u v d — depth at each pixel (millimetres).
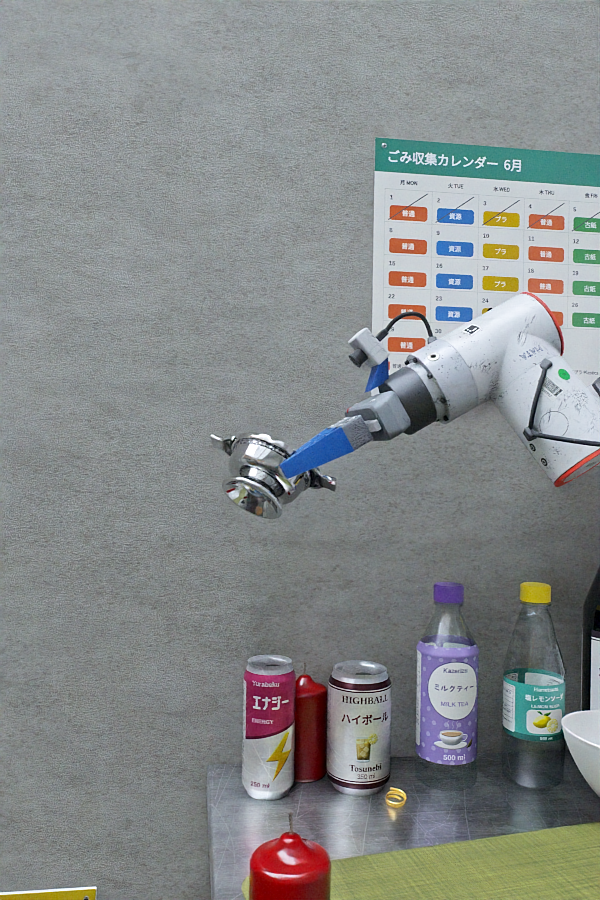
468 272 879
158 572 831
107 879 823
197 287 838
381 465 867
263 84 848
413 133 873
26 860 811
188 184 836
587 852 652
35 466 813
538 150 892
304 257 855
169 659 833
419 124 874
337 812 724
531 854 648
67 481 818
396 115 870
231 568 843
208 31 840
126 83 827
